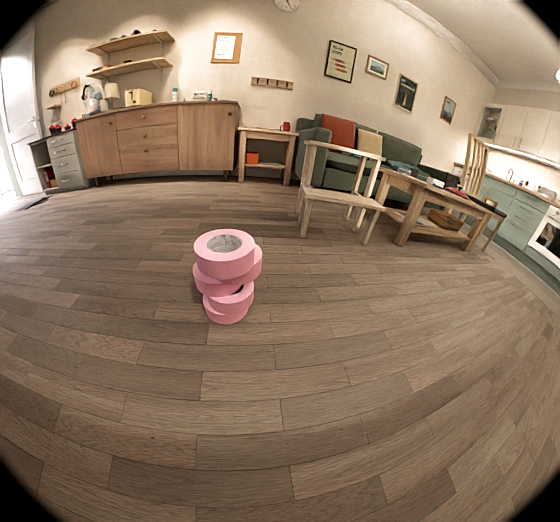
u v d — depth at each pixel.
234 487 0.172
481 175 1.225
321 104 1.668
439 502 0.112
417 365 0.405
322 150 1.239
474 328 0.515
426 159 2.159
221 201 1.245
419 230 0.973
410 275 0.778
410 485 0.161
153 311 0.455
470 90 1.425
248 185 1.695
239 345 0.426
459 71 1.271
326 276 0.700
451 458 0.184
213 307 0.443
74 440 0.135
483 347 0.437
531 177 1.244
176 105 1.170
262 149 1.922
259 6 0.898
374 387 0.359
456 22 0.683
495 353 0.408
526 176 1.318
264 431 0.269
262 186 1.714
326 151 1.249
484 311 0.600
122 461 0.151
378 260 0.851
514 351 0.399
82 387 0.227
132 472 0.143
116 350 0.331
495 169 1.807
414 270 0.820
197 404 0.290
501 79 1.087
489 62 0.954
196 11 0.826
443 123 1.803
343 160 1.310
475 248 1.327
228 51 1.186
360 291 0.650
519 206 1.290
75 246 0.611
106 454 0.148
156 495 0.125
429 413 0.288
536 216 1.078
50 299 0.362
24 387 0.144
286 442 0.255
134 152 1.320
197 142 1.415
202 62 1.215
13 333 0.214
